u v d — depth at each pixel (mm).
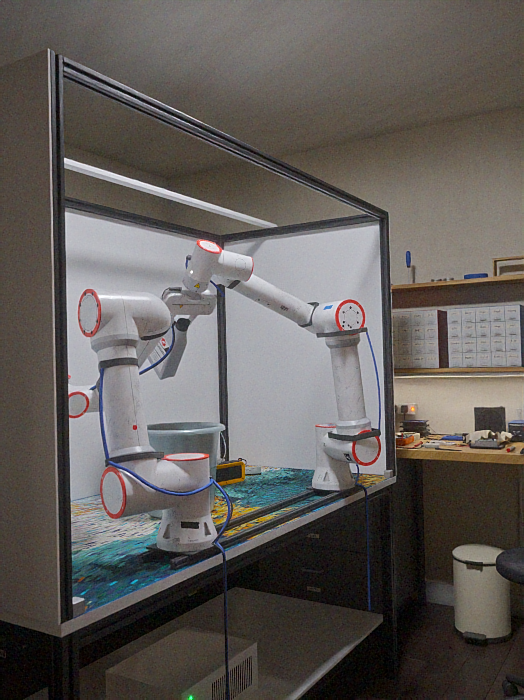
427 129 3442
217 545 1573
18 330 1260
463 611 2959
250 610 2739
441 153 3404
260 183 3959
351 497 2282
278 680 2132
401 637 2993
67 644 1229
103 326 1560
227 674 1547
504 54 2646
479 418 3160
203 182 4173
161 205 4261
